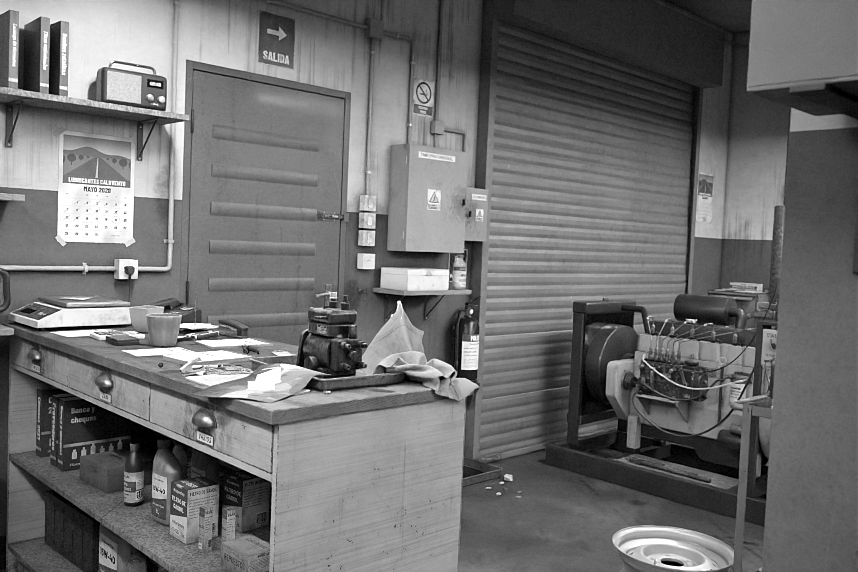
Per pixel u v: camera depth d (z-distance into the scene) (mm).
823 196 853
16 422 2998
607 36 5156
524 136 4981
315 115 3924
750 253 6755
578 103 5347
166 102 3245
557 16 4790
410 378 2082
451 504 2085
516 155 4923
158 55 3355
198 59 3480
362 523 1878
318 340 2095
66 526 2890
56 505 2952
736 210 6841
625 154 5765
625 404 4752
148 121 3268
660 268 6166
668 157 6182
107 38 3206
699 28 5957
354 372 2120
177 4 3374
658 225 6113
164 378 2021
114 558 2561
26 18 2995
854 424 831
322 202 3987
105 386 2300
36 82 2873
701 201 6637
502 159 4844
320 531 1794
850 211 834
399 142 4309
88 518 2755
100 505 2478
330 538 1815
